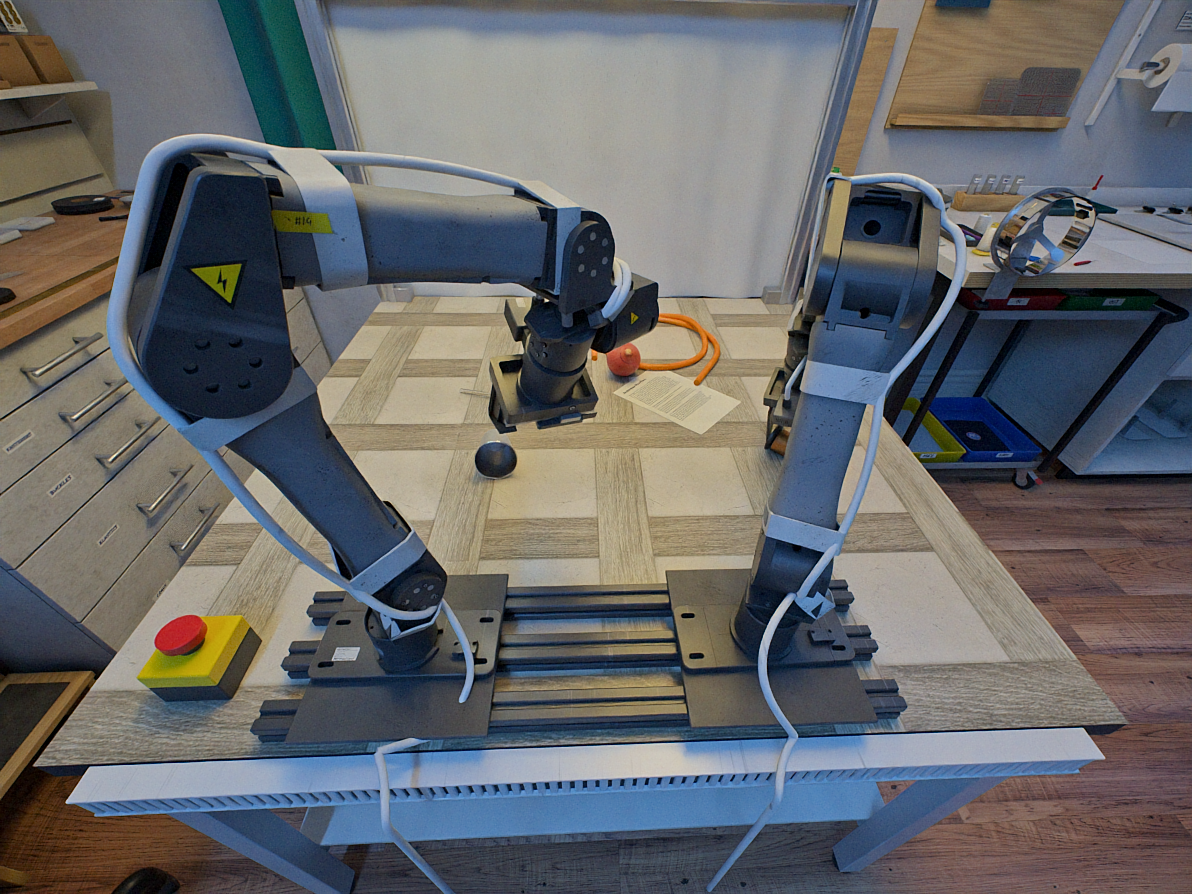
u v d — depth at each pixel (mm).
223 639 518
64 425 1029
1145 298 1497
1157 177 1803
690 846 1076
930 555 695
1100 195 1800
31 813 1094
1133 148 1738
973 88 1593
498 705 501
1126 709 1324
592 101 1075
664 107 1087
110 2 1388
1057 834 1110
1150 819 1136
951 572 674
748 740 508
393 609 425
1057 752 507
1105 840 1104
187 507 1344
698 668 514
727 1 948
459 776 477
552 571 659
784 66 1051
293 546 334
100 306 1109
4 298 977
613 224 1245
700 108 1094
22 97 1377
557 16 986
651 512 745
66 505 1031
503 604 577
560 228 363
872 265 391
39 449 982
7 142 1354
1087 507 1907
